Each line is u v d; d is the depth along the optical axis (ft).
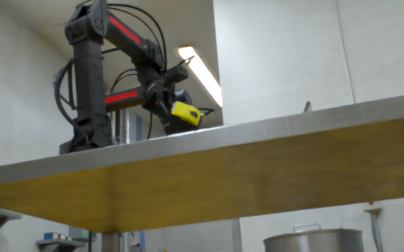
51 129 15.270
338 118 2.557
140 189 3.425
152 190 3.476
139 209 4.043
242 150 2.760
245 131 2.688
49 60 15.840
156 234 21.654
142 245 19.606
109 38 4.198
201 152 2.742
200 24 15.490
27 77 14.552
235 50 12.609
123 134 19.519
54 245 13.675
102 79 3.783
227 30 12.888
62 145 4.239
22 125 13.932
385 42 11.475
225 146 2.695
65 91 16.440
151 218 4.442
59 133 15.658
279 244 8.647
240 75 12.319
